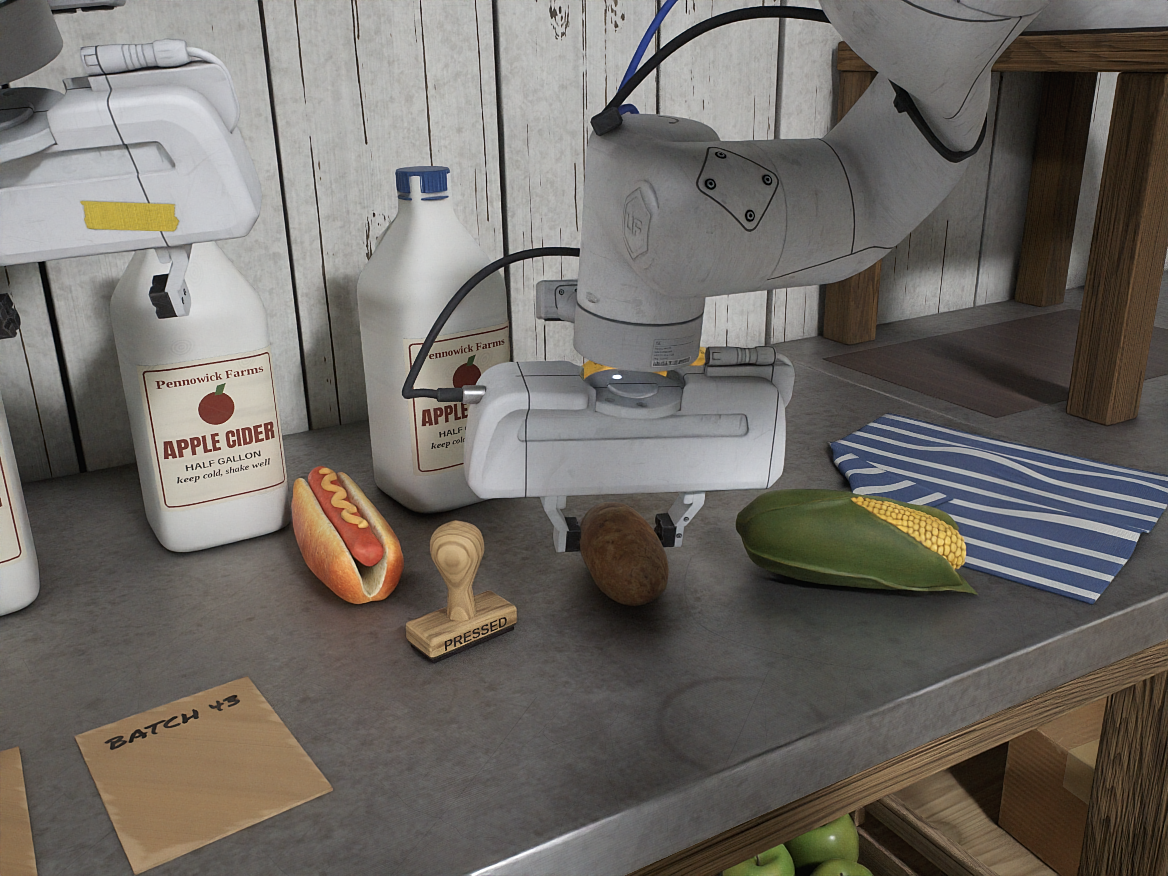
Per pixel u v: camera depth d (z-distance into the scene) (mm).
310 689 589
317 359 979
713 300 1187
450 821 486
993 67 986
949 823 1286
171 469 724
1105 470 856
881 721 566
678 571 711
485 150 1000
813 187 509
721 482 664
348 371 997
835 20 394
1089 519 750
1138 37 865
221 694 584
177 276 530
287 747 538
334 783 513
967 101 419
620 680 591
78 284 861
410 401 768
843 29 393
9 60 435
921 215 513
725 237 487
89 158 478
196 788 510
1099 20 943
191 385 713
